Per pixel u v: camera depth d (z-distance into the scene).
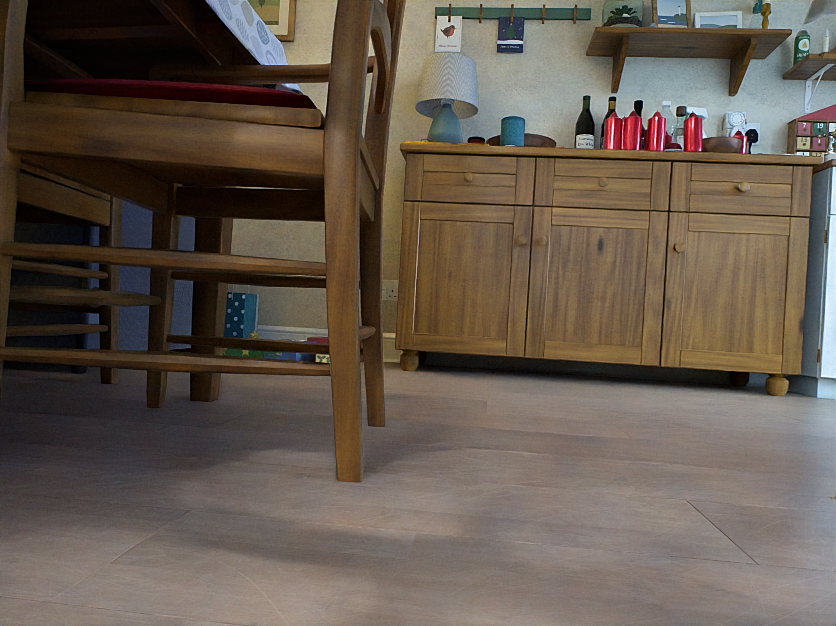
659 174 2.058
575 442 1.044
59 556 0.468
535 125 2.515
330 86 0.720
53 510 0.567
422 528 0.578
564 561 0.518
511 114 2.525
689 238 2.052
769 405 1.765
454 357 2.529
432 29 2.560
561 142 2.503
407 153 2.148
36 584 0.421
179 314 1.979
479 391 1.697
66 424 0.947
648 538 0.587
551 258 2.099
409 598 0.434
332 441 0.939
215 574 0.454
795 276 2.012
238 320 2.443
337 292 0.720
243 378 1.677
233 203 1.122
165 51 1.279
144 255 0.702
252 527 0.555
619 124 2.105
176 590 0.425
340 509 0.620
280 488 0.679
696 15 2.379
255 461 0.791
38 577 0.431
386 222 2.576
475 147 2.102
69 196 1.223
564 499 0.701
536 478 0.788
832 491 0.808
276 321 2.623
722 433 1.225
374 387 1.080
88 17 1.074
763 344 2.026
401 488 0.707
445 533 0.569
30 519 0.541
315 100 2.610
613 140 2.102
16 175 0.704
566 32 2.504
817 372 2.042
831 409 1.754
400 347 2.146
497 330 2.116
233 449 0.849
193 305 1.241
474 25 2.542
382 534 0.556
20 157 0.710
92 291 0.902
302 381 1.688
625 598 0.454
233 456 0.810
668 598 0.458
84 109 0.694
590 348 2.079
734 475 0.868
